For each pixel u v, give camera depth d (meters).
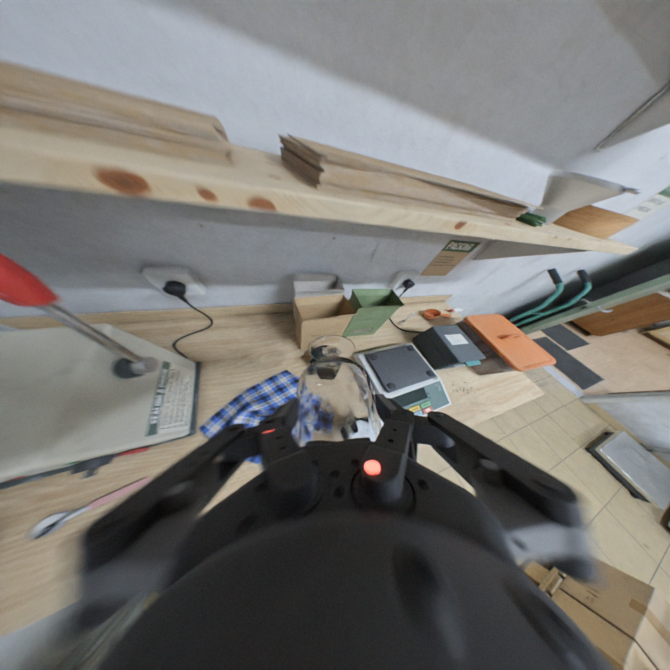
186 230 0.329
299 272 0.501
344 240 0.437
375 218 0.172
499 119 0.289
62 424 0.170
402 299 0.809
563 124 0.318
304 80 0.209
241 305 0.573
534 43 0.225
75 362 0.201
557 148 0.355
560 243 0.301
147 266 0.375
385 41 0.199
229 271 0.439
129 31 0.162
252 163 0.177
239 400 0.429
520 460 0.058
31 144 0.093
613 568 0.799
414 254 0.550
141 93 0.192
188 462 0.066
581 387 1.897
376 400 0.140
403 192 0.185
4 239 0.277
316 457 0.066
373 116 0.251
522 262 0.775
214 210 0.310
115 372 0.232
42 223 0.271
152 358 0.265
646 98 0.312
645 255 1.084
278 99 0.218
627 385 2.085
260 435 0.085
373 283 0.644
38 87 0.099
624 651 0.595
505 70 0.241
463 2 0.189
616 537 1.066
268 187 0.129
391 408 0.110
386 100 0.240
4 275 0.133
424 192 0.192
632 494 1.244
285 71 0.201
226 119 0.222
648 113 0.320
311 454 0.068
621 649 0.600
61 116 0.111
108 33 0.161
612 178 0.461
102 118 0.115
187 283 0.407
